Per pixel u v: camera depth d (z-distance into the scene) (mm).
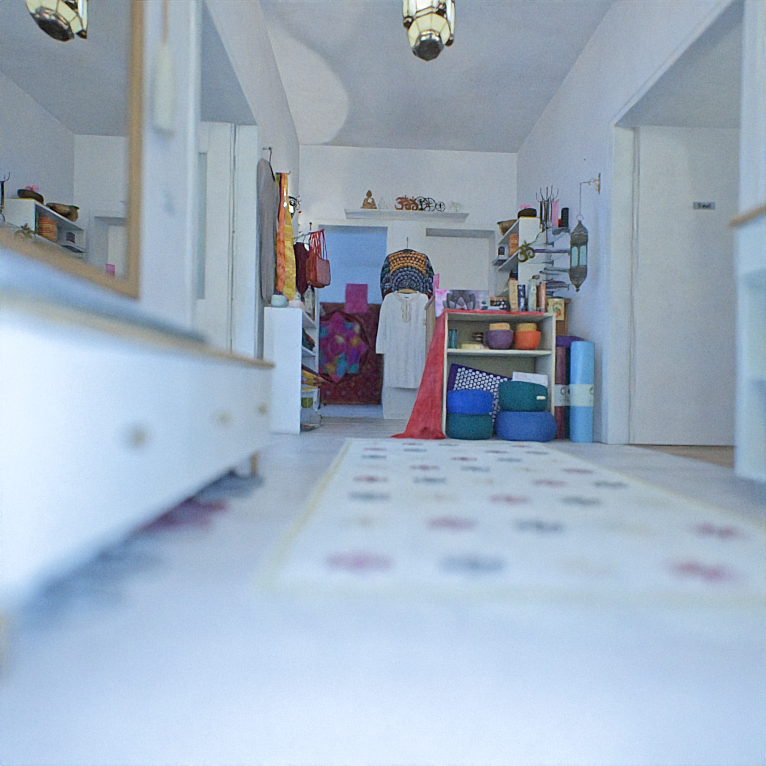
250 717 399
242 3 2255
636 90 2274
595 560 773
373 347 6839
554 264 3259
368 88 3297
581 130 2889
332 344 6834
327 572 699
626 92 2389
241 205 2533
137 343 616
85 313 542
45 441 457
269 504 1101
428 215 4053
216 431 970
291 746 368
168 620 558
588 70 2816
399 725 393
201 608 589
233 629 540
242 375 1162
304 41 2864
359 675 459
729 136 2509
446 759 359
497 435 2603
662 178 2493
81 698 421
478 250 4348
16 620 544
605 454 2081
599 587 667
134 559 713
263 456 1829
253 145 2537
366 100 3435
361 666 474
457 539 863
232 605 598
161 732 381
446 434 2631
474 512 1052
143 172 1304
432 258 4330
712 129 2505
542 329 2793
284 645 509
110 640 514
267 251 2667
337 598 619
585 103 2844
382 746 370
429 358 2835
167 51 1338
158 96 1315
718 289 2501
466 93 3333
